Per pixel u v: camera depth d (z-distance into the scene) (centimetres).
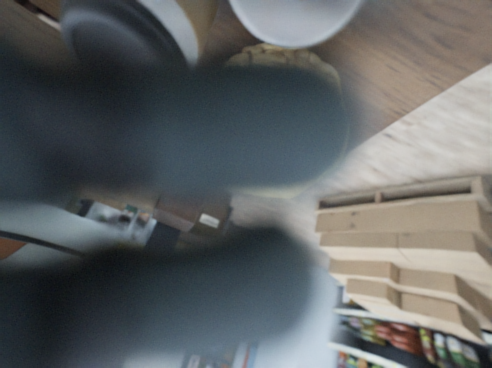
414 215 154.2
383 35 20.0
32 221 42.3
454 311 161.6
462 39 19.6
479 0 18.2
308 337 325.2
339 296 358.1
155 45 13.4
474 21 18.9
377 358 263.6
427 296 172.0
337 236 181.7
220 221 229.8
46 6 27.4
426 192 161.3
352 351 290.2
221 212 233.1
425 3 18.4
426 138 130.5
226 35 23.4
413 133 130.0
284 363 331.6
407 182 161.7
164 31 13.5
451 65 20.9
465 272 151.9
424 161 143.5
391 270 170.2
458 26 19.1
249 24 16.0
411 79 22.1
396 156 145.9
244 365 406.2
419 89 22.7
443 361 236.8
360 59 21.8
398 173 157.1
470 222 137.0
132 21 12.9
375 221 168.0
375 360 265.2
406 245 149.8
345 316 323.5
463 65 20.8
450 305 163.4
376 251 163.7
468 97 110.5
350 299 327.9
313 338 326.9
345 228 180.0
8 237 39.8
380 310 195.4
